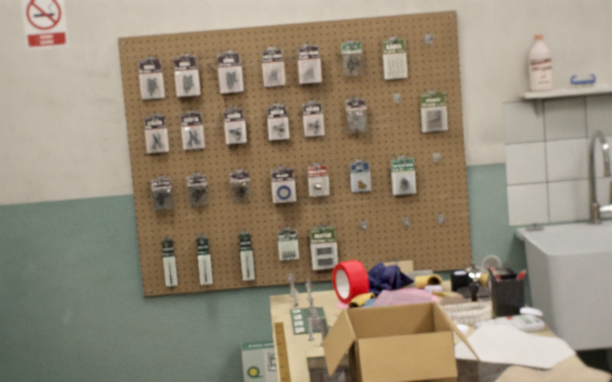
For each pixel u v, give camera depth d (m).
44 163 4.523
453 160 4.554
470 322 3.065
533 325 2.960
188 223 4.552
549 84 4.467
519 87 4.547
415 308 2.795
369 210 4.570
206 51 4.460
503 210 4.614
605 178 4.608
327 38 4.470
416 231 4.589
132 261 4.590
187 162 4.518
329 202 4.560
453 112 4.528
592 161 4.530
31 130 4.503
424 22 4.474
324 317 2.982
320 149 4.529
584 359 4.713
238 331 4.645
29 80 4.475
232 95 4.487
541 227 4.564
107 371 4.649
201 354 4.653
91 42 4.464
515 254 4.641
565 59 4.538
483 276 3.405
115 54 4.473
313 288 4.631
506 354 2.804
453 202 4.578
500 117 4.561
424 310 2.796
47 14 4.441
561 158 4.590
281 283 4.599
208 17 4.466
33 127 4.501
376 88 4.504
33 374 4.640
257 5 4.466
